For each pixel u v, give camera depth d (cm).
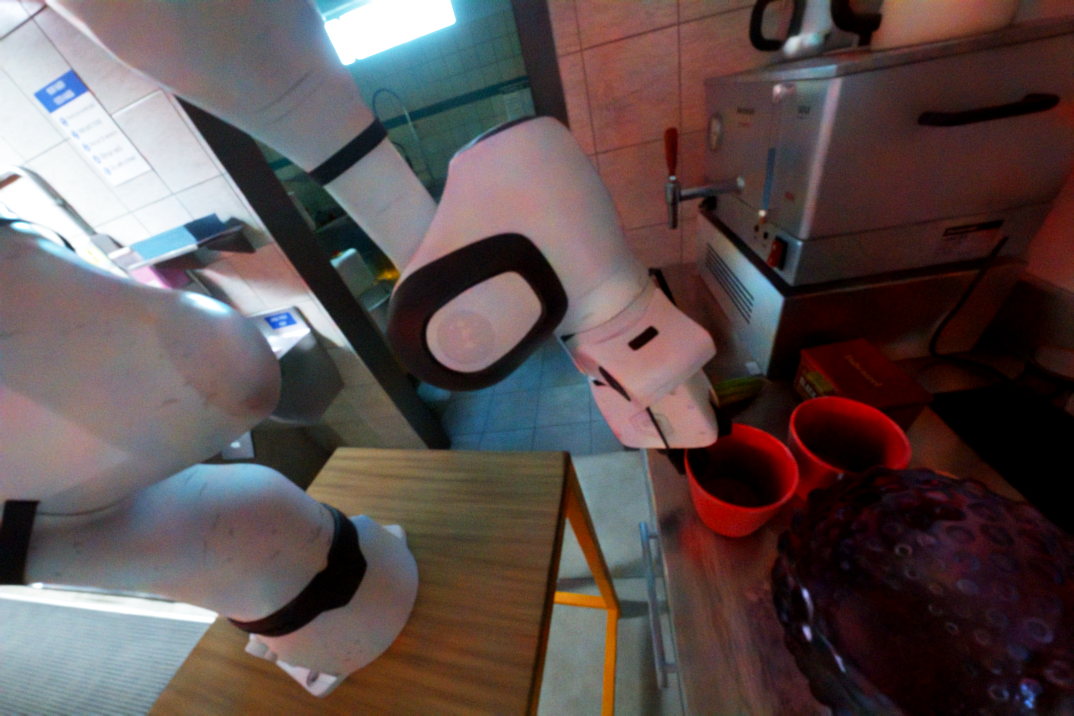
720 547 36.4
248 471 27.4
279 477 28.6
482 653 32.7
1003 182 33.2
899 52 27.4
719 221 68.5
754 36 48.7
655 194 83.3
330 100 19.8
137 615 140.7
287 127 19.5
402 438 157.8
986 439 36.5
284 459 145.1
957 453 37.2
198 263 100.5
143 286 17.9
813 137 33.6
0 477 14.1
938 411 41.7
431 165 325.1
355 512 49.7
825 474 31.9
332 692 32.5
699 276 82.4
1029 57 26.5
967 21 27.2
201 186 86.3
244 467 27.9
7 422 13.7
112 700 114.6
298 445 152.9
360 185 24.2
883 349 48.2
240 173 87.0
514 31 256.0
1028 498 31.9
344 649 32.0
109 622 140.6
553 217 18.8
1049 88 27.7
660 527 39.7
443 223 18.9
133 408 15.7
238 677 35.1
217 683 35.0
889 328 45.7
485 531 43.0
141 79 70.5
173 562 20.9
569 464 49.5
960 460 36.6
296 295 108.5
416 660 33.4
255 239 96.1
